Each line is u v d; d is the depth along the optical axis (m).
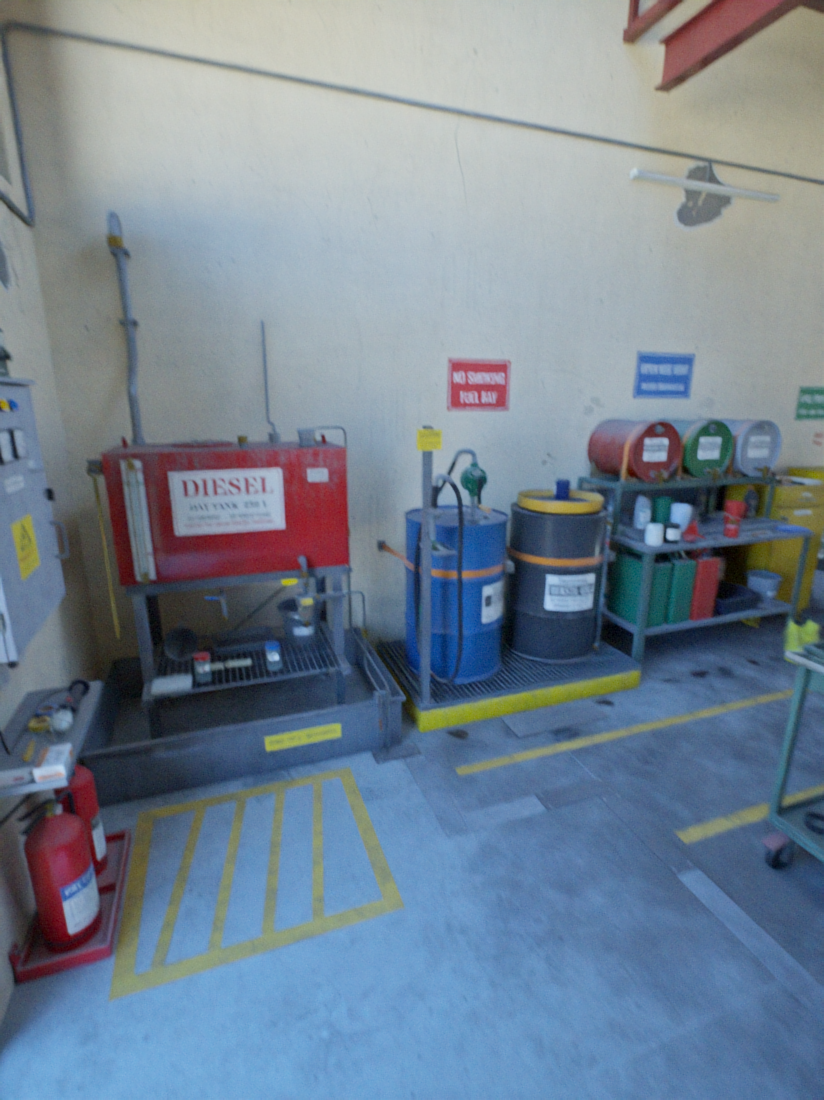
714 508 4.042
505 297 3.263
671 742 2.731
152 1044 1.440
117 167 2.490
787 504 3.876
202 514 2.370
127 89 2.434
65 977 1.606
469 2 2.806
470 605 2.875
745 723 2.896
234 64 2.523
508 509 3.634
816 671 1.668
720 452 3.536
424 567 2.583
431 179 2.957
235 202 2.679
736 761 2.589
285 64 2.608
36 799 1.886
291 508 2.496
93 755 2.190
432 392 3.257
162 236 2.613
